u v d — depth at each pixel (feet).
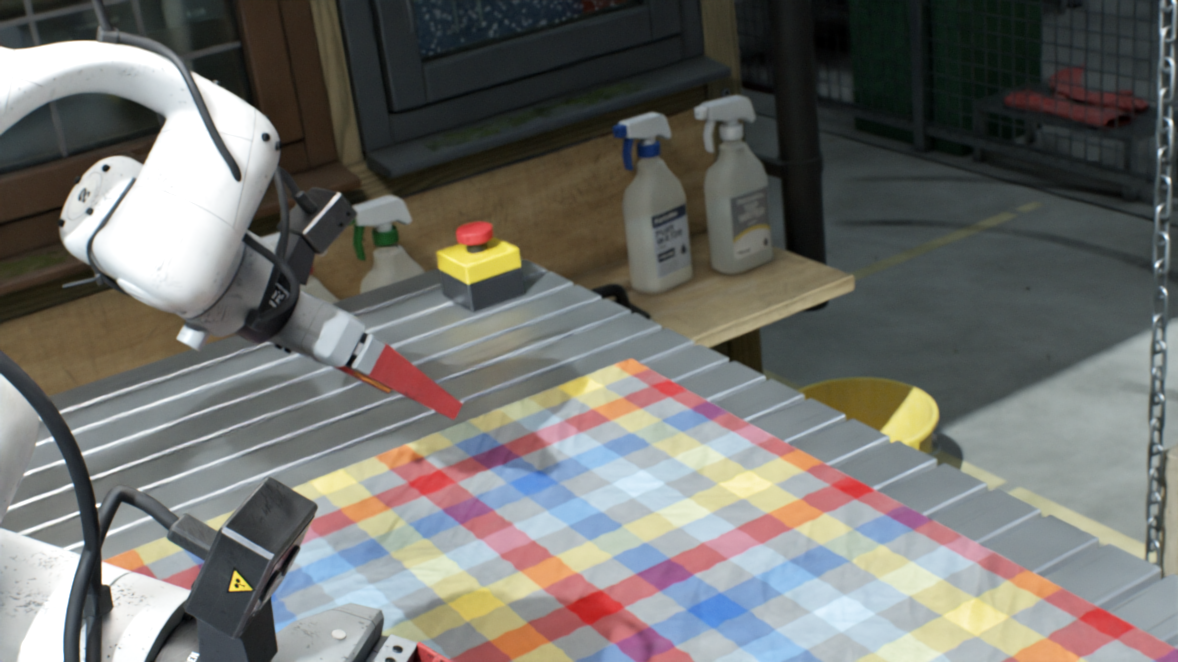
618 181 8.374
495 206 7.996
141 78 3.258
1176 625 3.591
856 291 12.910
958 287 12.751
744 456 4.522
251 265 3.625
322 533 4.398
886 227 14.118
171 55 3.252
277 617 4.039
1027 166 15.135
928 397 9.502
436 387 3.909
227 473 4.796
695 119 8.543
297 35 7.159
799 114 8.490
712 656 3.679
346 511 4.495
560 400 4.983
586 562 4.108
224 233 3.297
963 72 15.275
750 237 8.132
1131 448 10.151
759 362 9.283
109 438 5.111
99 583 1.937
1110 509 9.530
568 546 4.190
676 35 8.312
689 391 4.937
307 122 7.300
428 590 4.073
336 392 5.248
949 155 15.677
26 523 4.653
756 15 19.799
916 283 12.919
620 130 7.718
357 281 7.680
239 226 3.337
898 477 4.330
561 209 8.222
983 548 3.958
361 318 5.786
